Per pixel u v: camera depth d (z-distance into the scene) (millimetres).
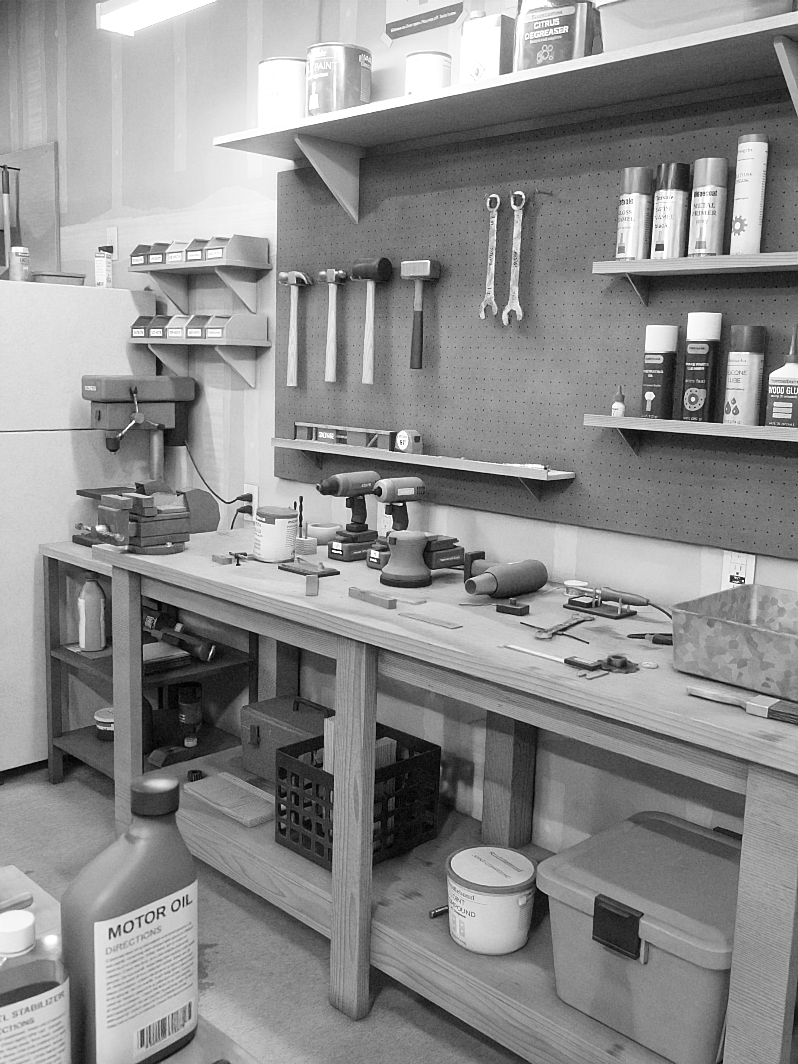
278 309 3157
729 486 2171
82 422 3458
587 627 2107
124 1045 825
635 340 2297
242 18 3187
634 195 2174
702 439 2204
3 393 3260
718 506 2192
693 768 1676
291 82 2771
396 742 2572
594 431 2394
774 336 2074
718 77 2066
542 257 2453
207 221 3407
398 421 2839
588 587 2472
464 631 2049
